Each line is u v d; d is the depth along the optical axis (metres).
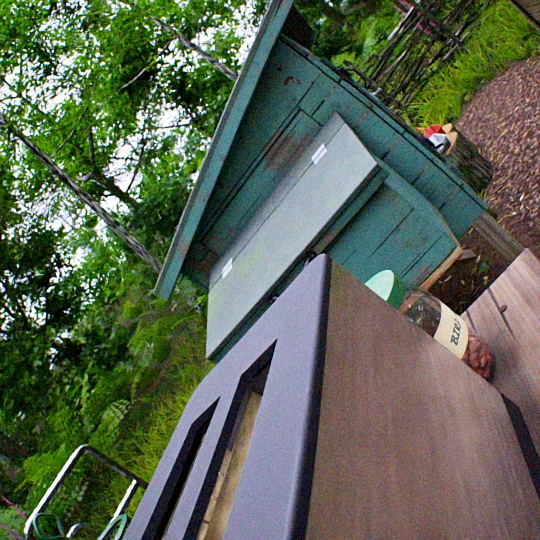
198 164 36.249
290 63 1.152
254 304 0.991
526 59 2.874
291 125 1.206
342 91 1.152
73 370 7.662
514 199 1.961
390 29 7.197
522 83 2.694
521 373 0.328
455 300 1.904
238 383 0.257
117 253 23.018
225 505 0.193
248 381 0.276
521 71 2.838
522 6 2.604
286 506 0.114
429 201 1.184
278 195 1.206
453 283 2.018
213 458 0.201
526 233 1.699
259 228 1.208
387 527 0.124
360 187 0.865
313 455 0.135
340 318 0.228
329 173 1.001
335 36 15.433
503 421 0.258
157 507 0.218
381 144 1.178
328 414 0.157
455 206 1.193
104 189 22.928
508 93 2.835
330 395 0.168
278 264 0.988
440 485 0.160
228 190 1.298
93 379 7.266
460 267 2.054
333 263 0.284
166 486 0.234
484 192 2.306
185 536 0.157
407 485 0.148
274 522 0.112
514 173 2.110
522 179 1.996
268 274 1.006
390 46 4.367
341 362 0.193
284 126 1.210
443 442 0.190
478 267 1.901
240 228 1.329
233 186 1.291
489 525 0.154
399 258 0.929
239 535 0.122
